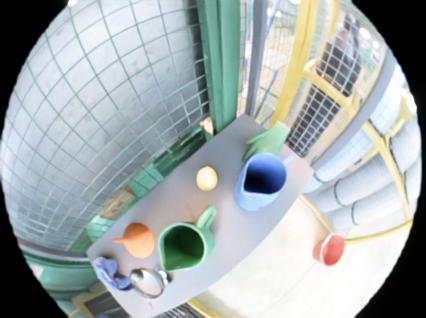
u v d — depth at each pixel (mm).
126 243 343
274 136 524
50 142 177
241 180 318
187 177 499
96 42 142
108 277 289
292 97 616
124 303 285
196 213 447
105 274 315
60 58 96
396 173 220
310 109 674
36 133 128
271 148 504
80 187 322
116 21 136
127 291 293
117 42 178
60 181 246
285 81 576
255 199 309
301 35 332
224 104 483
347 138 276
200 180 434
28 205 130
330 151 357
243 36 382
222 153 527
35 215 162
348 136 269
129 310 269
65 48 91
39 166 163
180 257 325
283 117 759
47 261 170
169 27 228
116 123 318
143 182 1032
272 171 377
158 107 390
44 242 202
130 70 252
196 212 448
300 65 454
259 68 393
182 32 259
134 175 505
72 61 127
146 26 192
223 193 468
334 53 331
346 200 748
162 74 322
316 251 878
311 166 473
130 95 298
